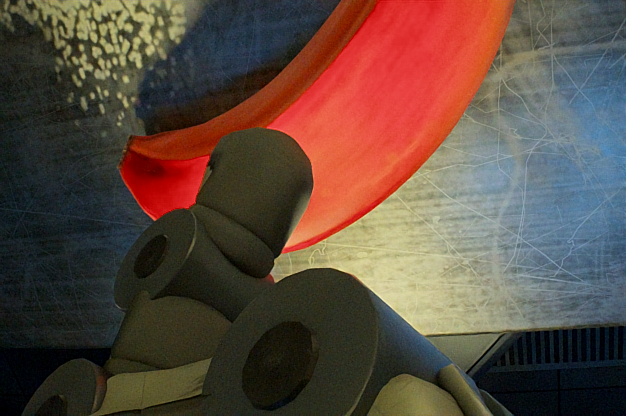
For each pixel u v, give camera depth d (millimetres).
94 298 233
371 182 147
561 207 182
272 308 53
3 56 198
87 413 63
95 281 230
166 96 193
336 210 151
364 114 139
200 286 92
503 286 197
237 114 161
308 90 139
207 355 89
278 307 53
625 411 1154
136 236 217
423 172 187
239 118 157
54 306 239
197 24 181
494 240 191
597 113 169
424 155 144
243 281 98
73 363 71
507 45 166
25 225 225
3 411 1525
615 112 168
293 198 103
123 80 193
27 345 252
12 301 243
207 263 93
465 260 196
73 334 244
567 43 163
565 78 167
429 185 188
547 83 168
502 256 193
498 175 182
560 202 182
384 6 131
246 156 101
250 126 151
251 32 179
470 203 188
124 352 86
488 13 130
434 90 136
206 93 190
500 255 193
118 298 96
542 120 173
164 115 195
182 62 187
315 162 146
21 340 252
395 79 135
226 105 190
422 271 200
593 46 162
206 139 161
